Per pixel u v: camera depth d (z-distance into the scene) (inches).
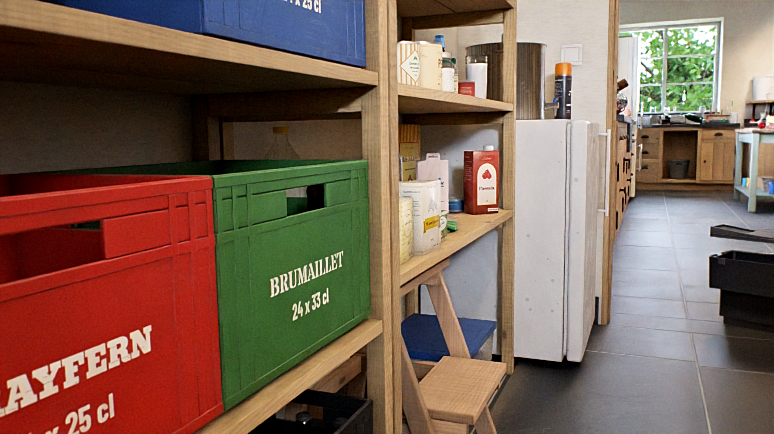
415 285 55.06
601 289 106.31
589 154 85.51
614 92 103.60
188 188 25.47
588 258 89.18
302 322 34.40
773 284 97.27
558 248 84.14
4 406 18.44
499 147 85.53
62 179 29.71
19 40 19.80
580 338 84.48
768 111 337.77
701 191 332.53
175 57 24.67
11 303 18.55
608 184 99.50
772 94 326.24
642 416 72.31
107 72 29.80
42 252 30.88
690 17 346.44
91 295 21.23
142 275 23.36
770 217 231.57
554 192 83.49
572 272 83.81
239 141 52.69
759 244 178.12
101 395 21.75
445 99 54.34
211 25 26.48
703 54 358.39
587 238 86.68
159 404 24.39
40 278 19.37
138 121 42.23
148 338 23.72
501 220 76.64
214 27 26.66
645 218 234.38
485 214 78.31
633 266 152.11
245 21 28.75
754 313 102.36
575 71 103.85
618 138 161.61
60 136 36.67
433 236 54.43
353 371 65.17
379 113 41.26
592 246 95.08
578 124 81.37
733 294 104.56
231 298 28.43
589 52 102.71
